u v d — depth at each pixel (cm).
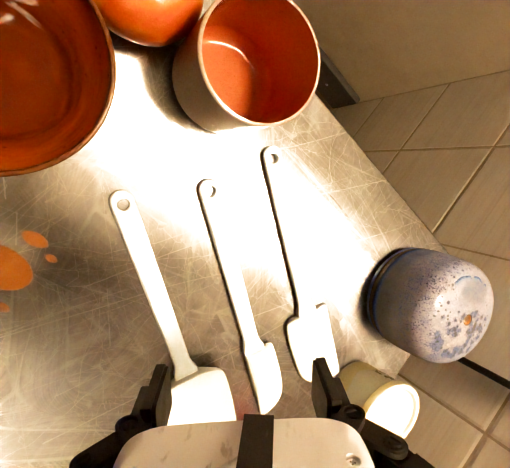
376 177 36.8
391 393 34.9
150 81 26.2
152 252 27.8
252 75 29.2
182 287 30.2
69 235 25.9
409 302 33.6
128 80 25.6
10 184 23.8
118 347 28.9
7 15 20.5
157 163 27.5
